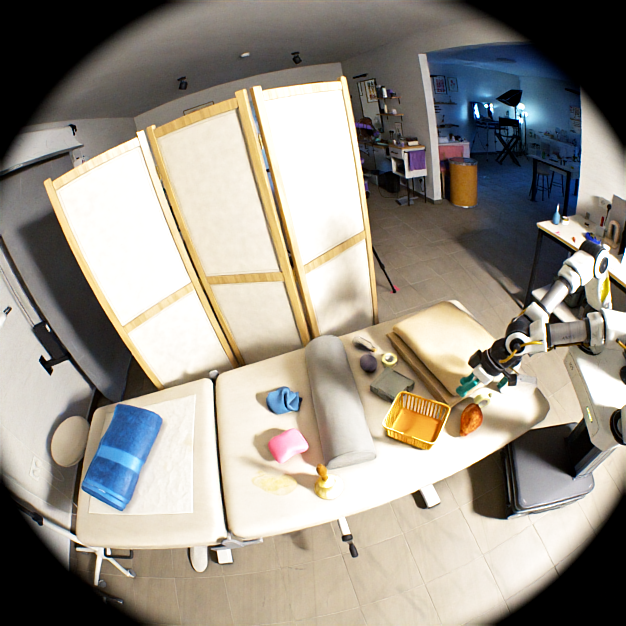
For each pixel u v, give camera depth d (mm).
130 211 1030
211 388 1202
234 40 2001
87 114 2390
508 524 1047
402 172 3927
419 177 4114
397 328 1137
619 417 546
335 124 1067
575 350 779
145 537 704
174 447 979
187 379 1519
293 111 928
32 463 1155
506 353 594
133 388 2261
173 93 3736
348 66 4514
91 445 1012
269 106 863
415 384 1026
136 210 1046
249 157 953
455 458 786
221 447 970
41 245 1549
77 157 2428
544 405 821
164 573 1097
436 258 2913
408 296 2533
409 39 2609
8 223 1164
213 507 793
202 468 904
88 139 2670
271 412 1050
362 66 4059
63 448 1199
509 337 575
